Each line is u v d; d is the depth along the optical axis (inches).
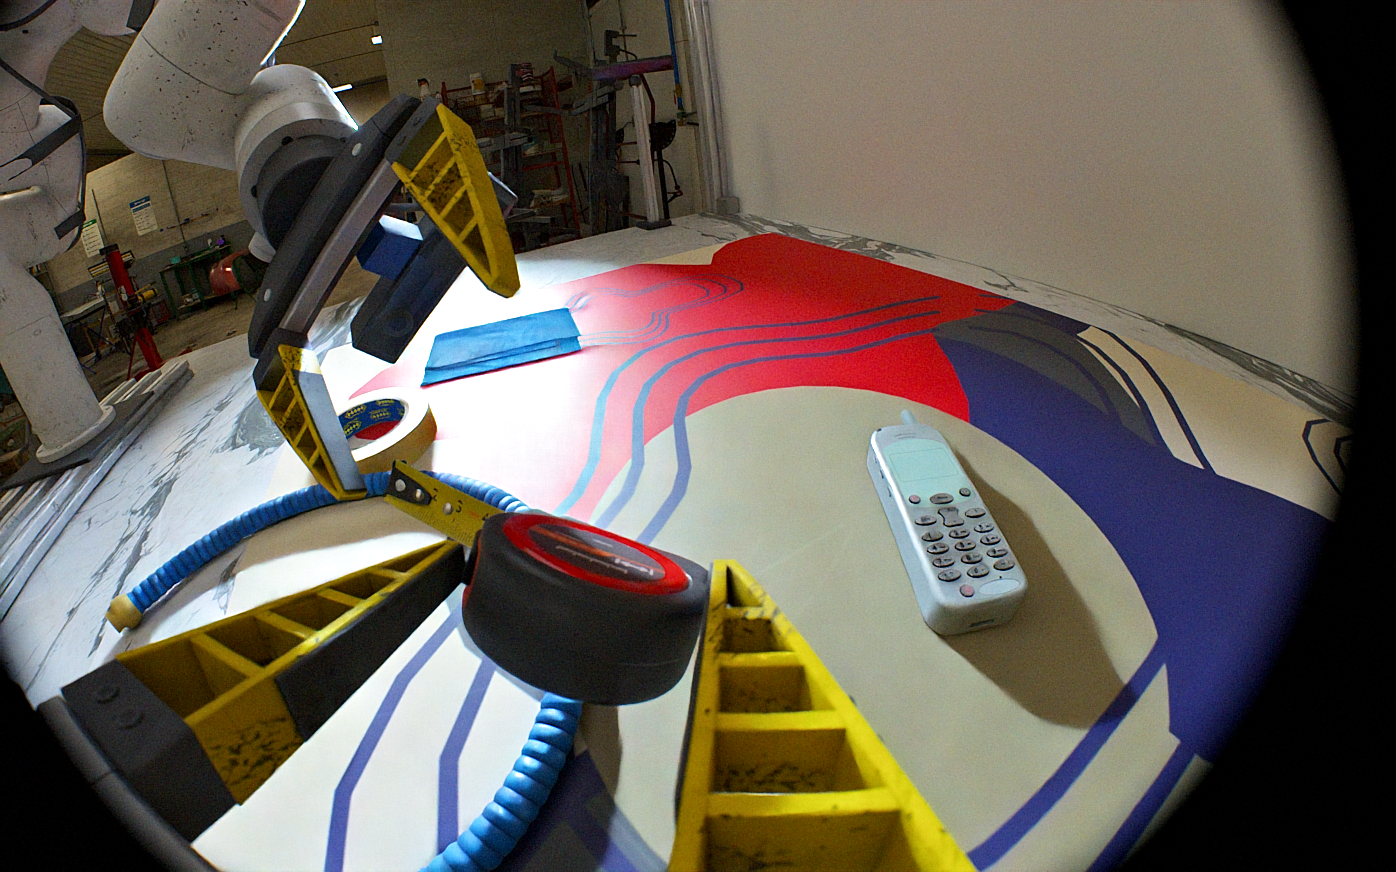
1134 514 6.69
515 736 5.70
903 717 5.08
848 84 26.08
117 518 10.27
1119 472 7.84
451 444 13.67
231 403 18.24
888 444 9.72
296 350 6.78
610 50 79.61
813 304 19.97
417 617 3.43
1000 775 3.74
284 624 2.52
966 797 3.66
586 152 193.68
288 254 6.79
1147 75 10.97
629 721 5.88
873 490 9.68
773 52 30.92
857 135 26.95
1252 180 8.31
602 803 4.68
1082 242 16.09
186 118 6.67
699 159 126.38
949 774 4.05
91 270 162.44
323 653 2.37
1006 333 14.94
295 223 6.93
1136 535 6.25
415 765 5.12
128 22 5.63
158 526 10.13
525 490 11.44
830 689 2.03
